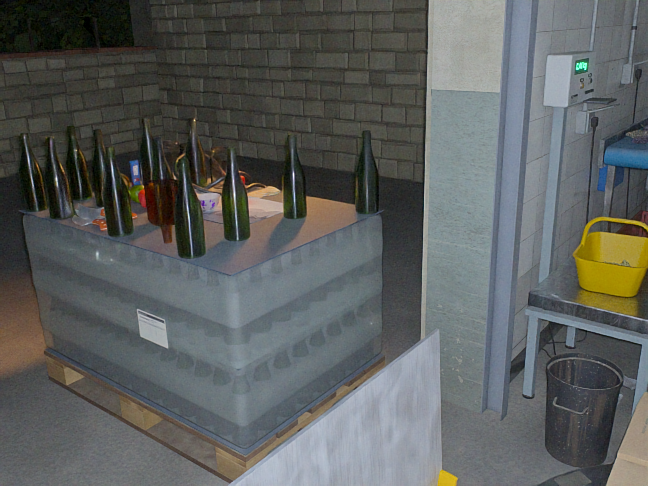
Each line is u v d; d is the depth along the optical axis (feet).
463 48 6.937
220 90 23.533
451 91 7.159
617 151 9.128
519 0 6.580
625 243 8.498
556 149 8.096
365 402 3.266
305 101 21.305
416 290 11.798
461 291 7.787
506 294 7.585
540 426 7.817
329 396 7.703
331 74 20.288
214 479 7.058
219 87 23.523
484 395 8.040
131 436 7.831
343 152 20.898
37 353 9.879
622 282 7.579
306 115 21.460
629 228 10.776
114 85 24.094
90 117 23.513
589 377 7.416
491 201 7.222
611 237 8.580
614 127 10.564
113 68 23.885
